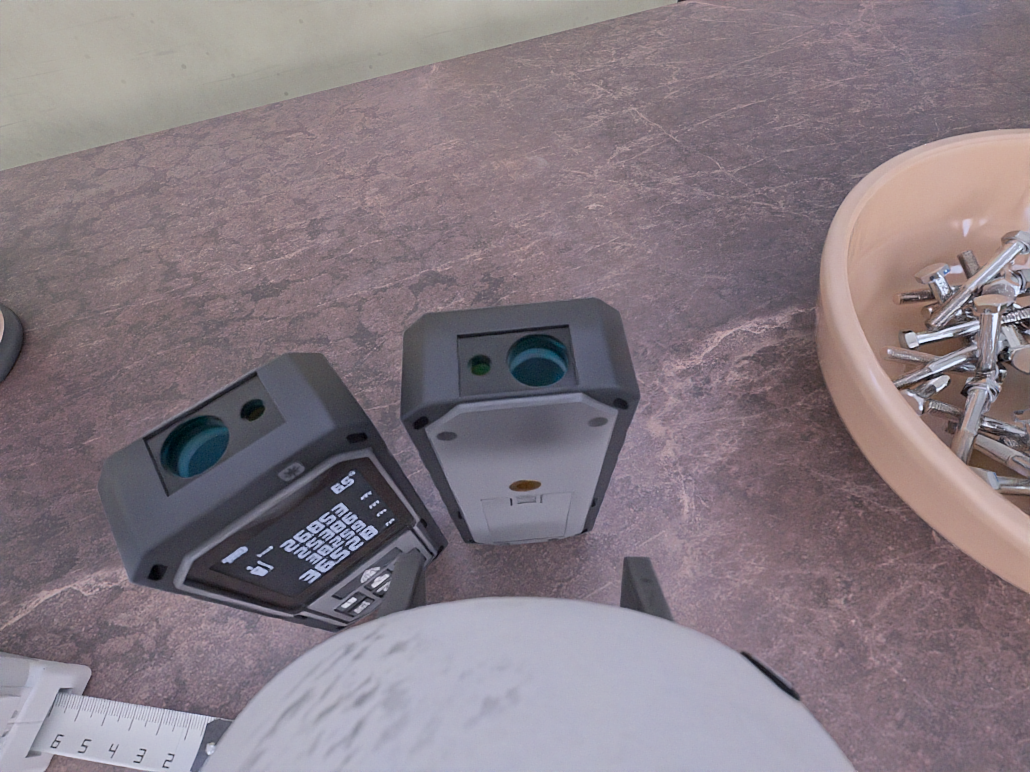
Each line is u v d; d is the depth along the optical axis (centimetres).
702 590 18.5
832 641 17.4
